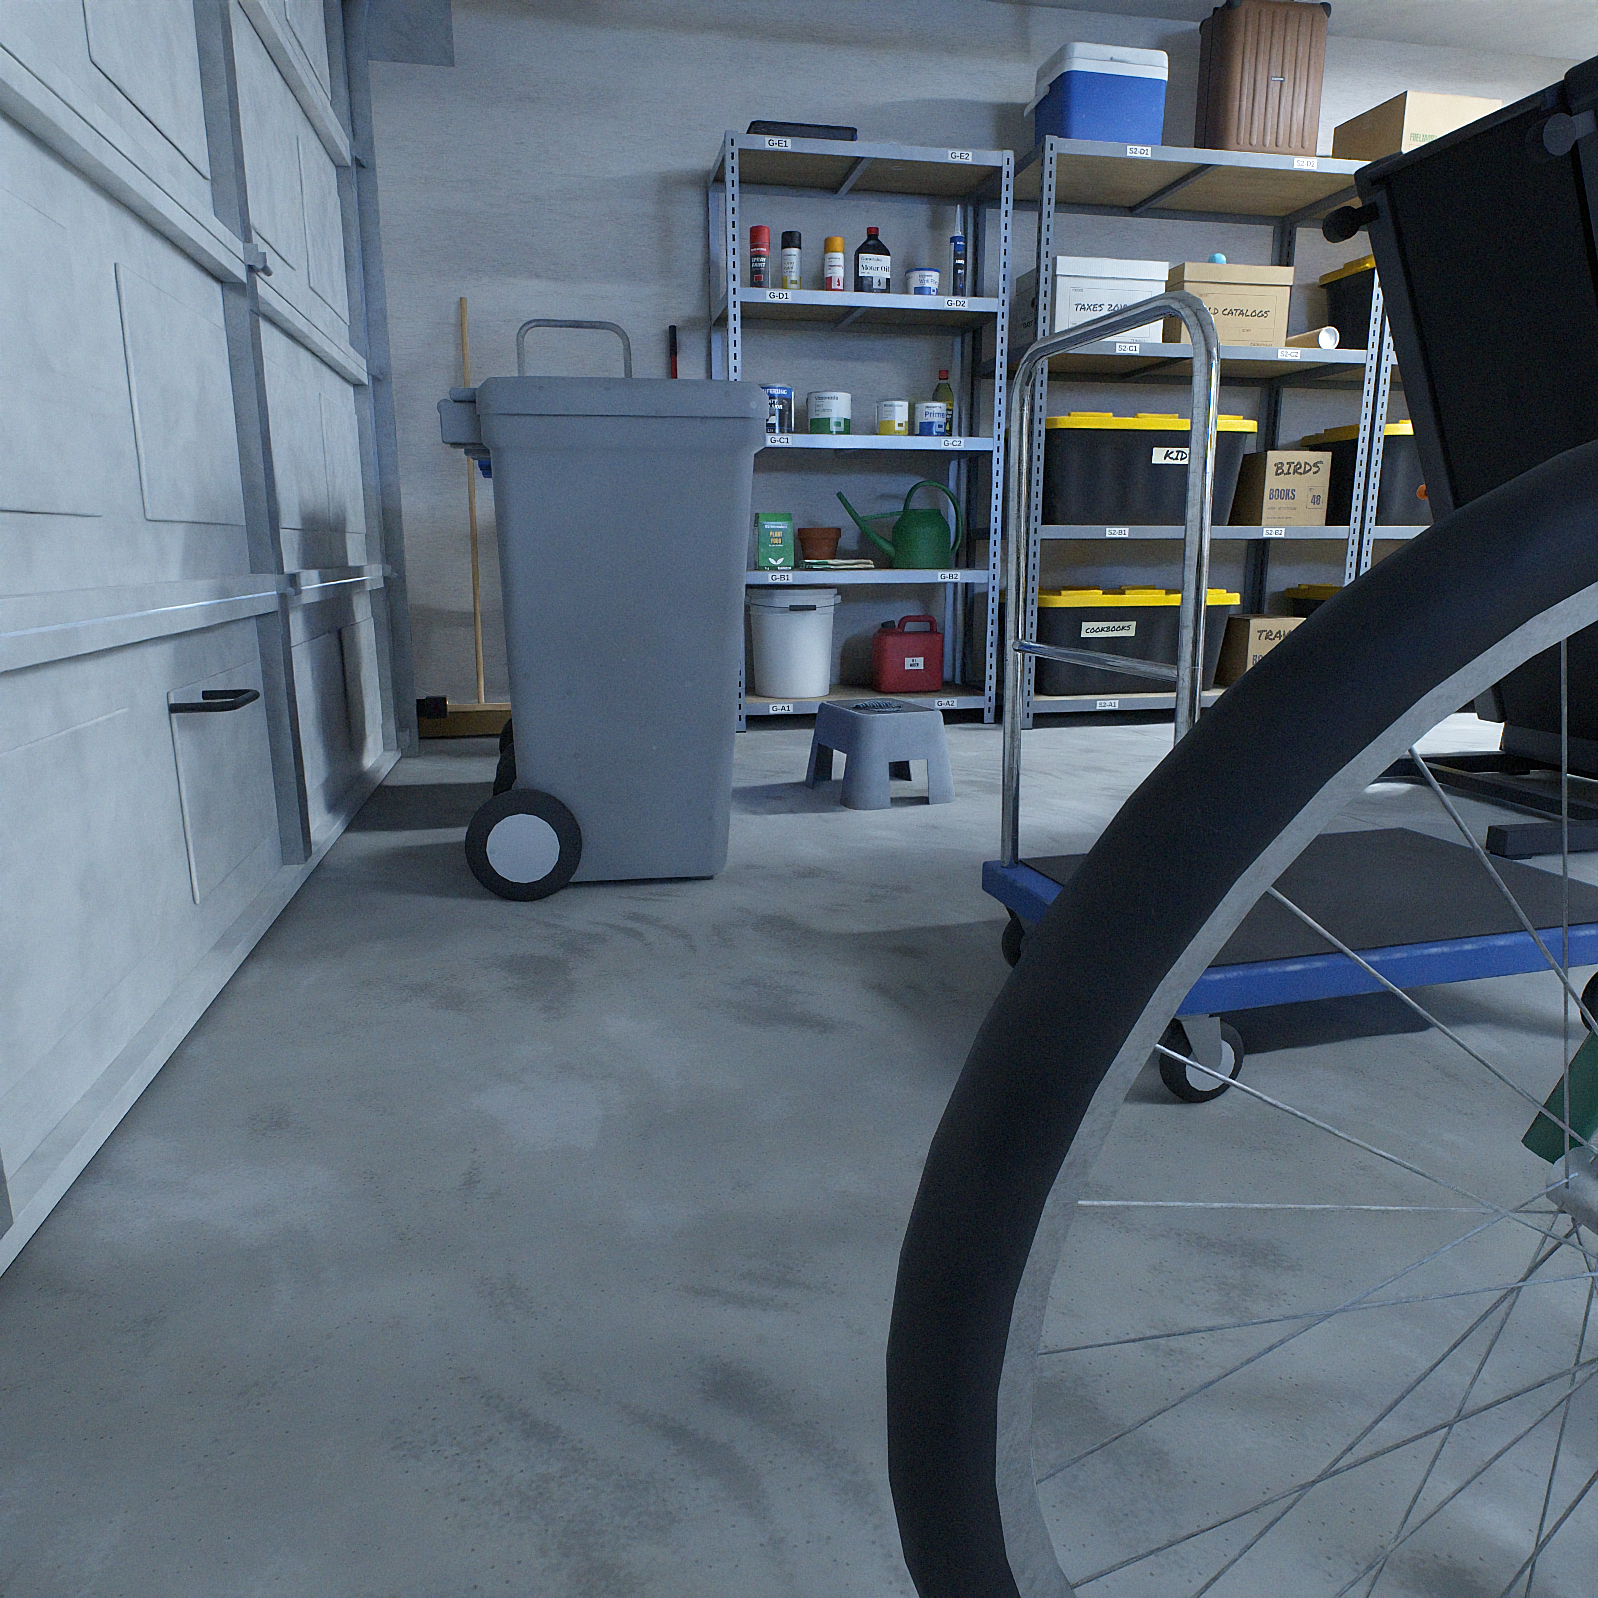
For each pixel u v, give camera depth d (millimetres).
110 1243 1010
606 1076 1327
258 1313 918
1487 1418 805
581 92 3686
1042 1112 340
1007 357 3801
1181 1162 1140
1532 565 323
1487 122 2185
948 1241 355
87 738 1237
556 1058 1374
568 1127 1211
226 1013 1509
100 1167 1134
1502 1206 1063
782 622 3809
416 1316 914
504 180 3694
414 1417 808
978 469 4215
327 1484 750
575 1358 866
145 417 1457
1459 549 326
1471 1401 821
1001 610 4173
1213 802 325
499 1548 702
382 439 3143
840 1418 806
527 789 1955
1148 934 329
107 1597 670
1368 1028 1455
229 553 1828
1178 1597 668
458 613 3948
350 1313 917
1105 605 3817
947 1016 1495
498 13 3592
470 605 3950
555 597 1896
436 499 3855
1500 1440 785
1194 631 1131
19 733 1102
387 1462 768
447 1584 678
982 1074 349
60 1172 1060
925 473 4178
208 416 1722
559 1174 1120
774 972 1650
